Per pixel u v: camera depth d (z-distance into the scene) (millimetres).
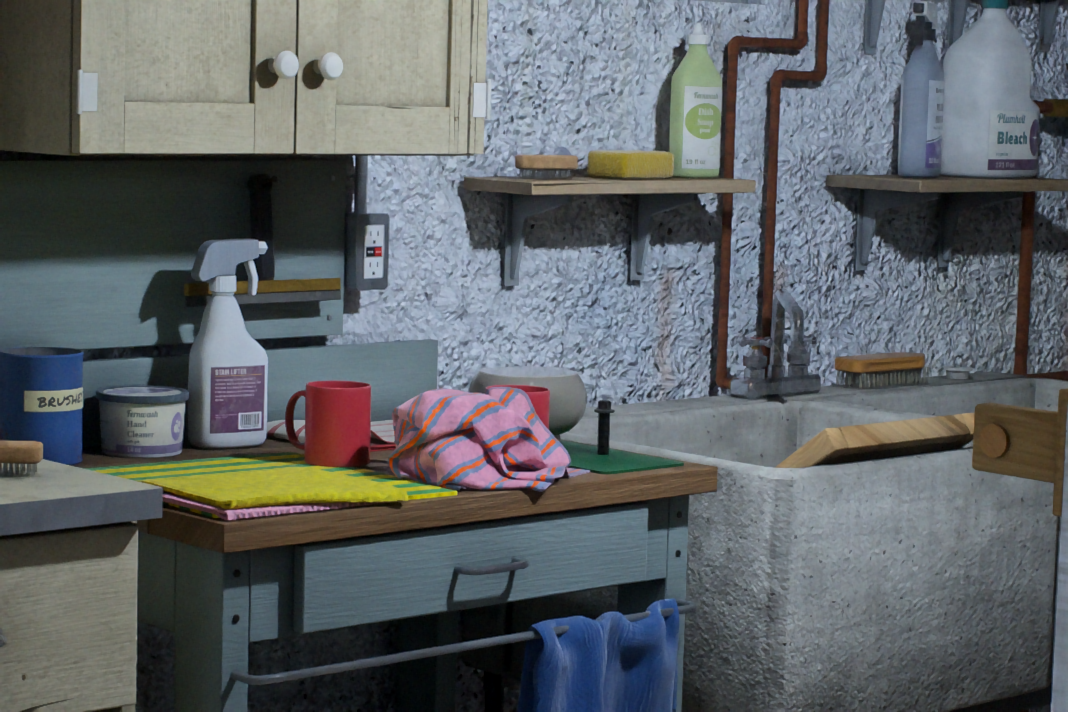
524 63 3765
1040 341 4713
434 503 2959
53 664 2639
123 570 2686
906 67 4199
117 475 3039
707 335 4101
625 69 3907
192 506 2821
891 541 3396
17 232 3185
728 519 3314
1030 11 4580
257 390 3315
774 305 4037
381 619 2932
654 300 4016
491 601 3046
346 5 3187
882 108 4339
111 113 2961
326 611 2876
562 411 3328
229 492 2860
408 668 3664
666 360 4050
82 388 3154
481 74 3338
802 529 3271
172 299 3353
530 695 3108
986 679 3570
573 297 3898
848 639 3356
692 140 3881
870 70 4297
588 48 3852
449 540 2991
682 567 3295
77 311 3256
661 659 3194
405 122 3260
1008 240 4607
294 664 3587
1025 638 3623
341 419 3144
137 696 3409
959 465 3479
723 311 4057
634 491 3181
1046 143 4655
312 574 2857
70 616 2647
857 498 3339
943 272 4504
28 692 2622
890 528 3392
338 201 3524
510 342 3818
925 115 4186
